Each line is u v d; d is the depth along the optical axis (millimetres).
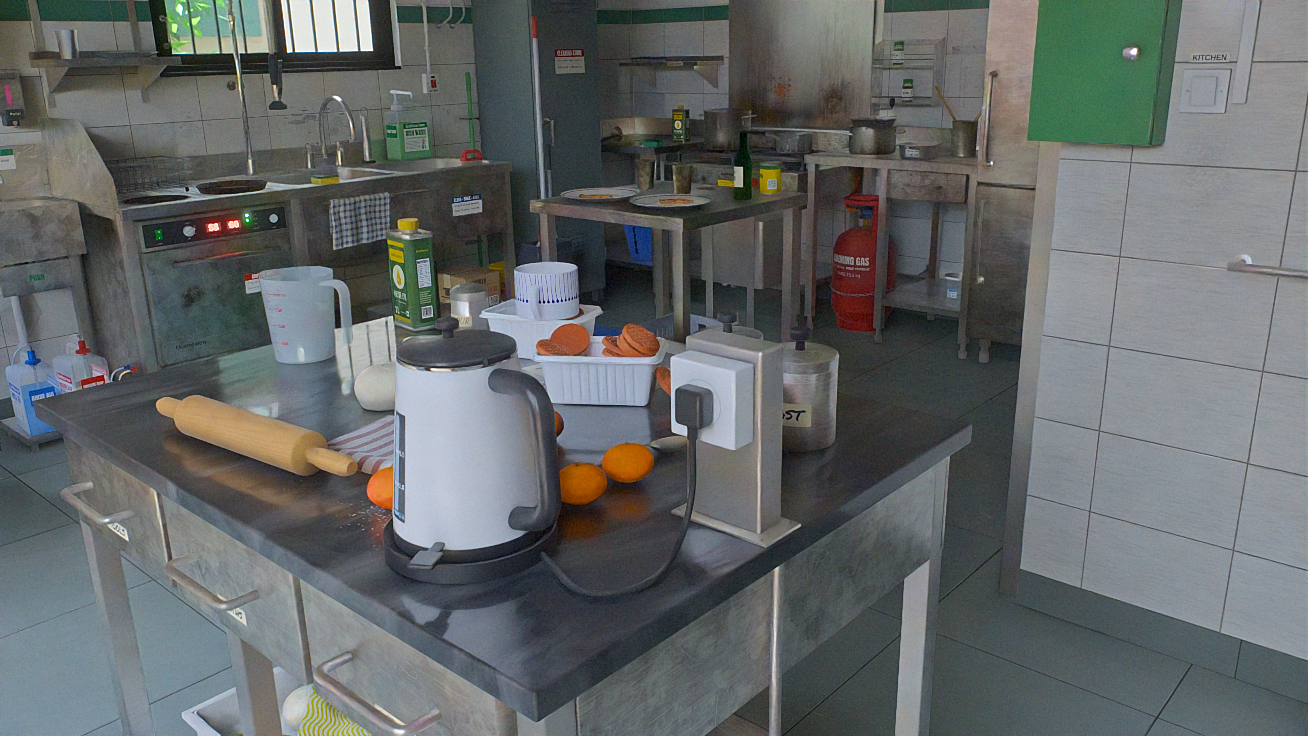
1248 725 2103
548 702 831
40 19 3866
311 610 1088
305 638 1132
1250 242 2035
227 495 1201
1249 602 2196
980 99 4870
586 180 5526
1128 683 2249
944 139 5010
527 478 1016
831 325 5188
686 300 3221
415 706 981
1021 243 4182
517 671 847
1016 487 2498
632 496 1174
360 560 1039
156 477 1274
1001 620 2506
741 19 5667
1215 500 2194
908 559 1353
